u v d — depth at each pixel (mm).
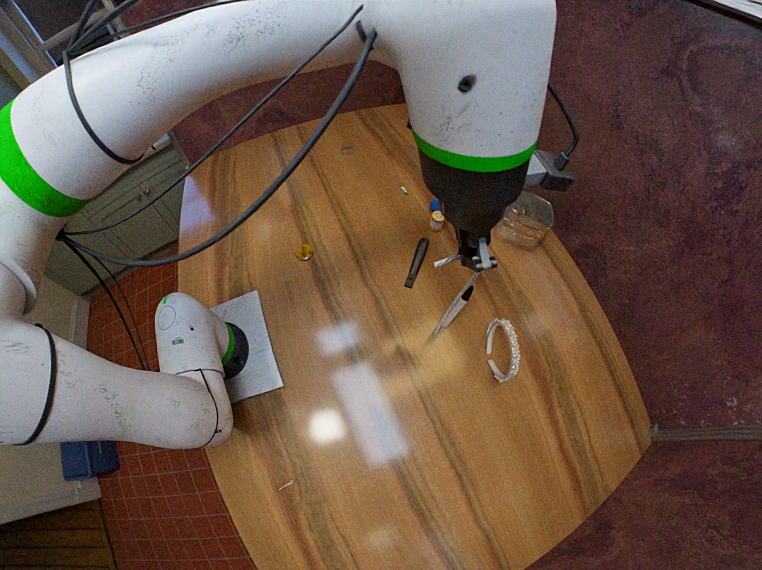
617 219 555
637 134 380
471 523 445
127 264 169
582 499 431
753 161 147
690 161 273
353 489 498
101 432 138
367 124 1108
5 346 62
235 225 164
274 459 523
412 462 531
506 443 541
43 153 77
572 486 458
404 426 573
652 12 179
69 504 571
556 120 617
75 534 600
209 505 967
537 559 362
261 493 477
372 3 103
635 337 574
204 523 901
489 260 280
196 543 819
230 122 945
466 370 633
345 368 635
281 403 590
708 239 284
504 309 708
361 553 412
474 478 505
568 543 353
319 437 556
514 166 162
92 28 58
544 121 664
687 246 346
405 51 111
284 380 616
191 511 924
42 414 78
